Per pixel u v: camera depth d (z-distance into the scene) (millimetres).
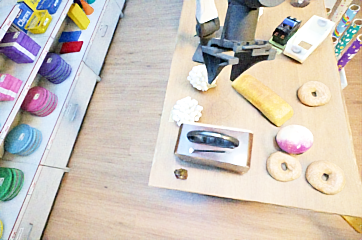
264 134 596
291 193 518
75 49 1833
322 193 503
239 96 666
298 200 508
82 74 1801
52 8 1604
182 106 617
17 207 1320
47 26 1573
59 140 1590
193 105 638
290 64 670
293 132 505
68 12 1782
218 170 584
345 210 478
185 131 512
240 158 453
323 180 513
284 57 686
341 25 960
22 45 1355
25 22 1562
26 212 1353
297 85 634
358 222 1118
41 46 1496
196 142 488
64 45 1897
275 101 579
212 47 381
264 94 595
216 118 653
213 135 425
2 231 1253
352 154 522
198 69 659
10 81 1295
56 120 1556
